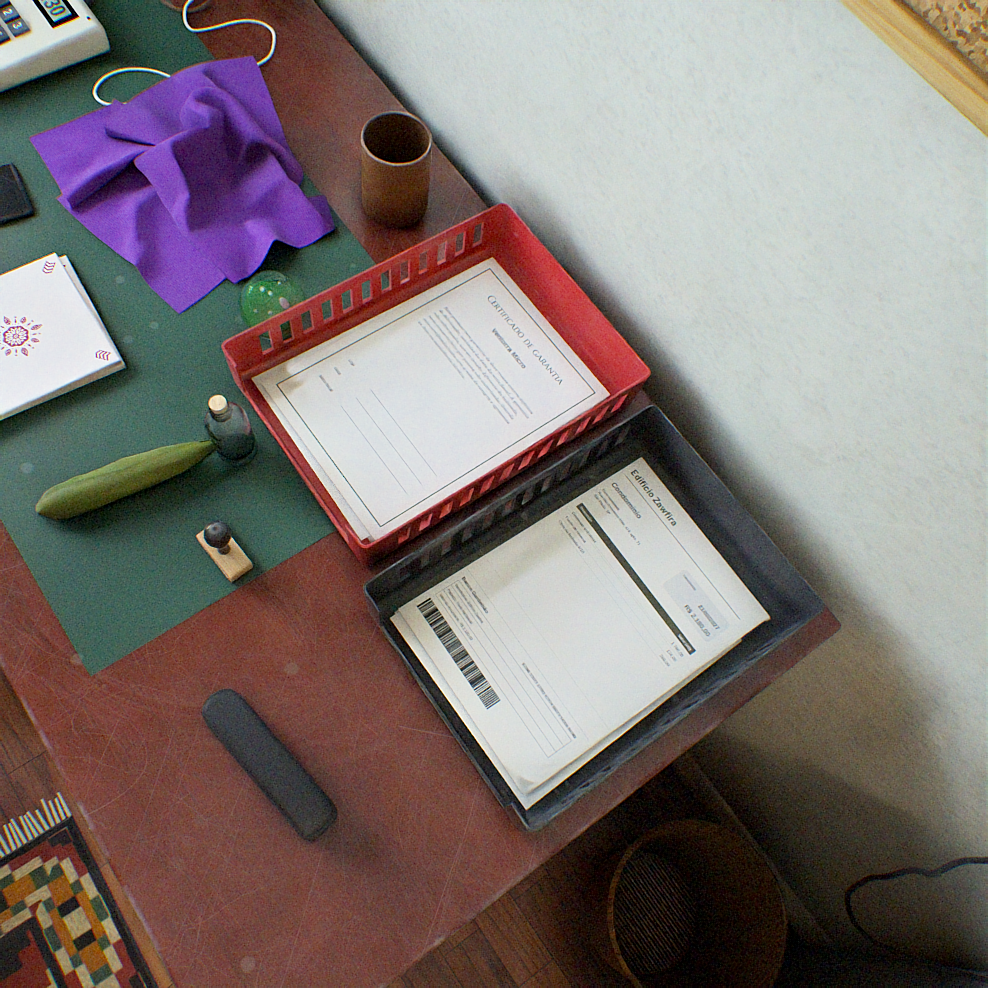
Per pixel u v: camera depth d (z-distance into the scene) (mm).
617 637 863
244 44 1120
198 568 859
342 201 1043
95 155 1023
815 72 634
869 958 1264
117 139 1037
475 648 844
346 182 1054
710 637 873
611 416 970
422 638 843
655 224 866
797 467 879
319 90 1104
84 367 911
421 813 796
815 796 1210
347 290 935
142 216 994
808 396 813
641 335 984
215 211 1014
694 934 1482
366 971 744
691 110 750
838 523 871
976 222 592
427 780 807
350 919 758
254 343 910
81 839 1442
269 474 903
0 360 904
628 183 868
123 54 1093
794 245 733
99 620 831
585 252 991
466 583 868
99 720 798
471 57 978
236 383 934
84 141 1029
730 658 876
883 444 766
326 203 1037
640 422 925
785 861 1410
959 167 582
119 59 1089
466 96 1027
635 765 831
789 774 1240
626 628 868
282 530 882
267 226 995
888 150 618
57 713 796
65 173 1015
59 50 1045
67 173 1015
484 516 856
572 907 1485
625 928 1475
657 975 1432
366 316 982
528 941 1458
